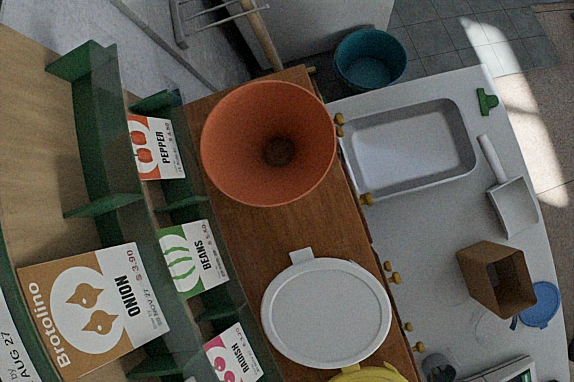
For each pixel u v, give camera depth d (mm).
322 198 498
